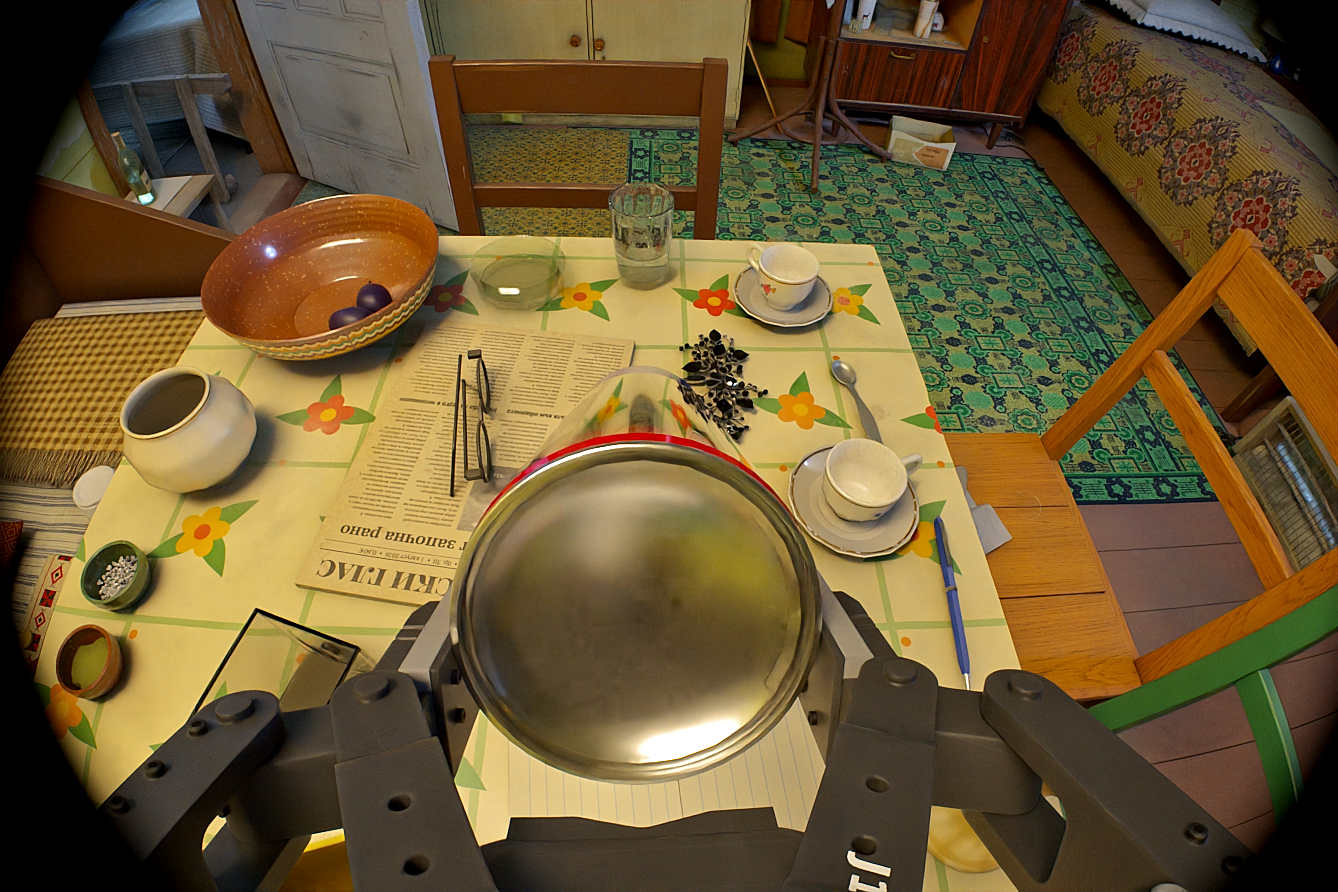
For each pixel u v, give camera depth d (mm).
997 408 1601
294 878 293
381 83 1614
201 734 73
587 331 621
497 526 101
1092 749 75
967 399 1615
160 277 1070
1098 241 2155
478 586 103
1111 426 1587
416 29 1445
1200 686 554
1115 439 1560
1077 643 753
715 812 70
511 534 103
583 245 710
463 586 102
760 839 65
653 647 115
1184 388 722
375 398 552
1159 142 1851
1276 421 1351
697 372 595
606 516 108
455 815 60
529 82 793
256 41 1700
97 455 801
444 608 114
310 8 1520
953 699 95
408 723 80
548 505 103
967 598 464
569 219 2008
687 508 108
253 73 1823
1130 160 1981
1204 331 1886
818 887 52
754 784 376
